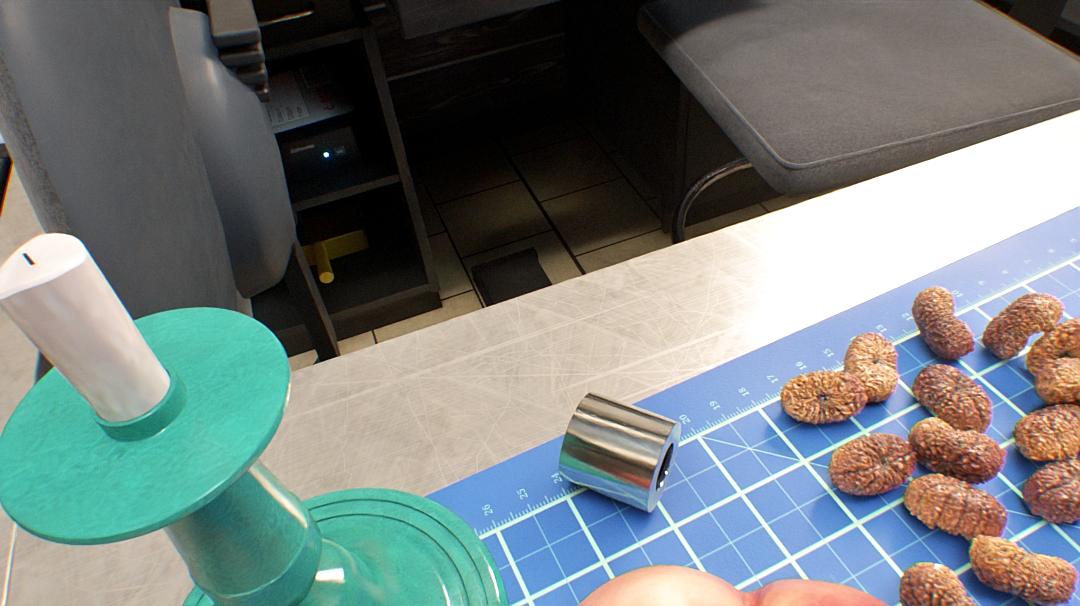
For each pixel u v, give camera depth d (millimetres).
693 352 287
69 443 124
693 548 228
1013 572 198
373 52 1059
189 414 126
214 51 419
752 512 235
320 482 259
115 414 120
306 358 1416
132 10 316
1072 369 232
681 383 273
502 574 227
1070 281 293
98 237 257
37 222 383
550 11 1721
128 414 120
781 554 225
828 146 758
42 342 106
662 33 976
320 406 283
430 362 294
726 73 871
